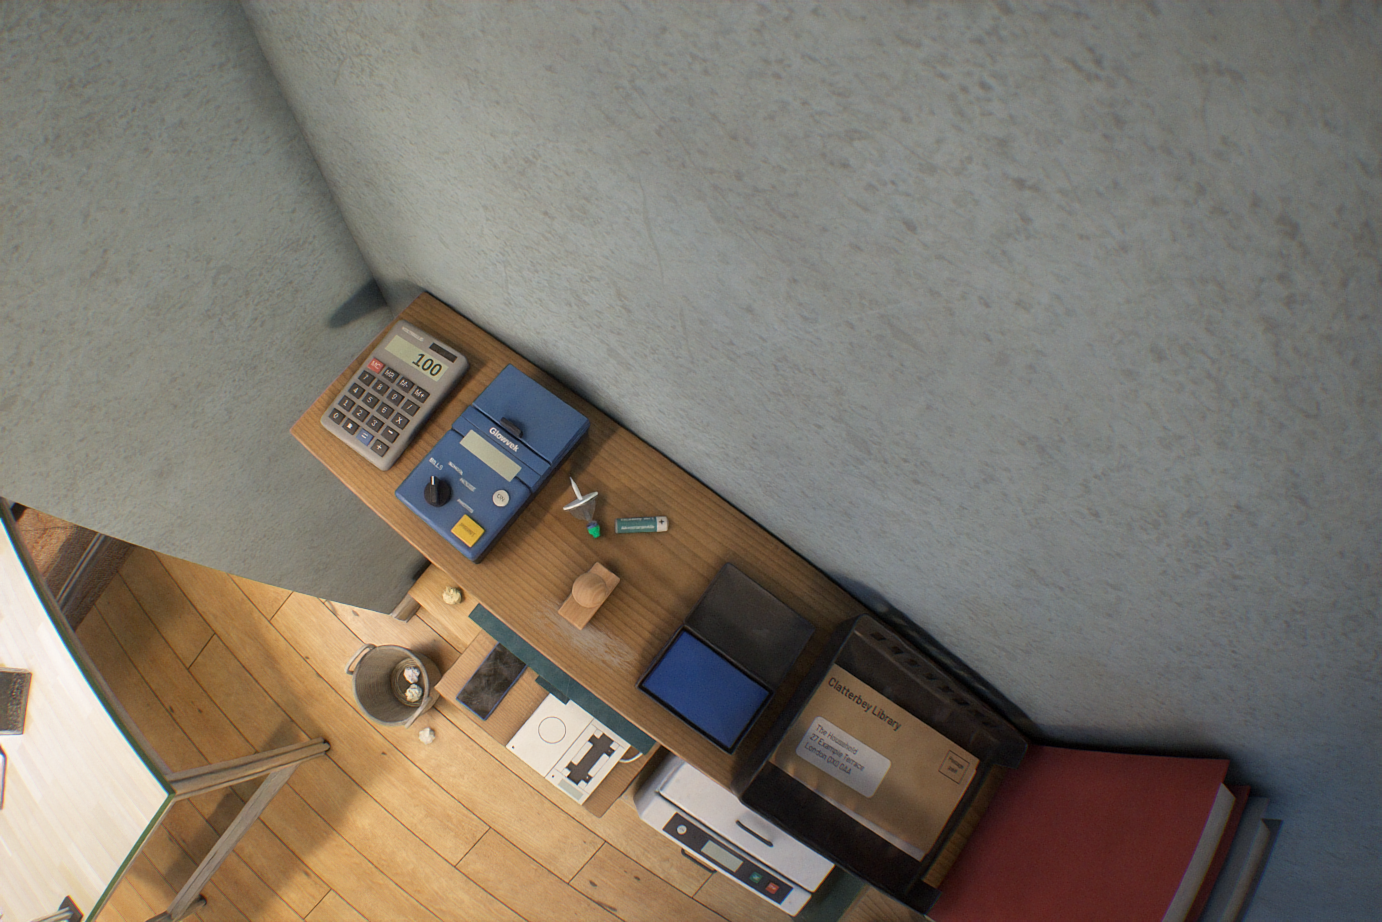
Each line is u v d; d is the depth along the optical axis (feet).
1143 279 0.403
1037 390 0.645
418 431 1.859
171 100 1.097
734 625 1.652
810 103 0.567
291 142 1.546
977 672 1.452
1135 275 0.409
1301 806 0.467
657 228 0.973
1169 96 0.245
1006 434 0.753
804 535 1.602
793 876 2.857
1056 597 0.923
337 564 3.810
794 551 1.747
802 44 0.503
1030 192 0.450
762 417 1.261
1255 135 0.190
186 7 0.927
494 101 0.930
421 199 1.460
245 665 5.618
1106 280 0.446
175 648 5.662
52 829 2.529
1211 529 0.503
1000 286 0.577
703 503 1.779
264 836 5.016
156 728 5.355
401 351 1.898
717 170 0.766
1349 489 0.252
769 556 1.723
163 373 1.690
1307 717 0.417
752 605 1.669
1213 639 0.595
